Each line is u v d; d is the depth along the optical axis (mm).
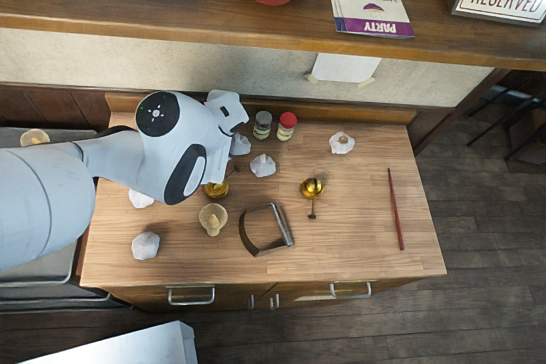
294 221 785
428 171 1973
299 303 1288
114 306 1249
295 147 877
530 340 1612
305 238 770
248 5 453
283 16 454
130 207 740
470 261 1752
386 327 1538
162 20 417
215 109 594
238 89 823
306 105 868
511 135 2191
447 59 486
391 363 1472
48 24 399
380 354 1482
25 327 1326
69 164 322
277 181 825
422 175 1953
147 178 501
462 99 904
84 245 1036
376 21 473
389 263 774
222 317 1453
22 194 264
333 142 823
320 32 451
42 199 278
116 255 691
